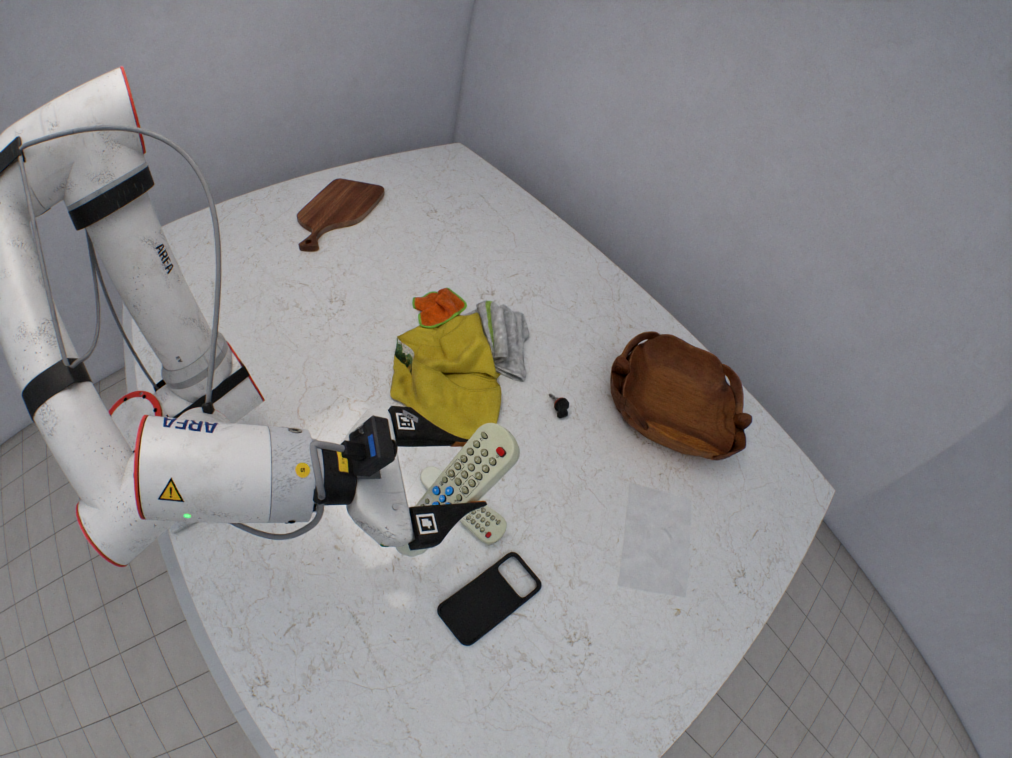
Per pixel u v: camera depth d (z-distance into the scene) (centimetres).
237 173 127.3
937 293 62.6
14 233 17.5
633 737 48.4
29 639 57.9
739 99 82.6
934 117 46.1
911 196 59.6
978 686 83.8
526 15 116.6
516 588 61.7
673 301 132.2
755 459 86.9
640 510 74.2
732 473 83.3
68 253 89.9
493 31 131.9
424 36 132.2
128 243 31.3
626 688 53.7
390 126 159.0
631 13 89.9
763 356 112.5
